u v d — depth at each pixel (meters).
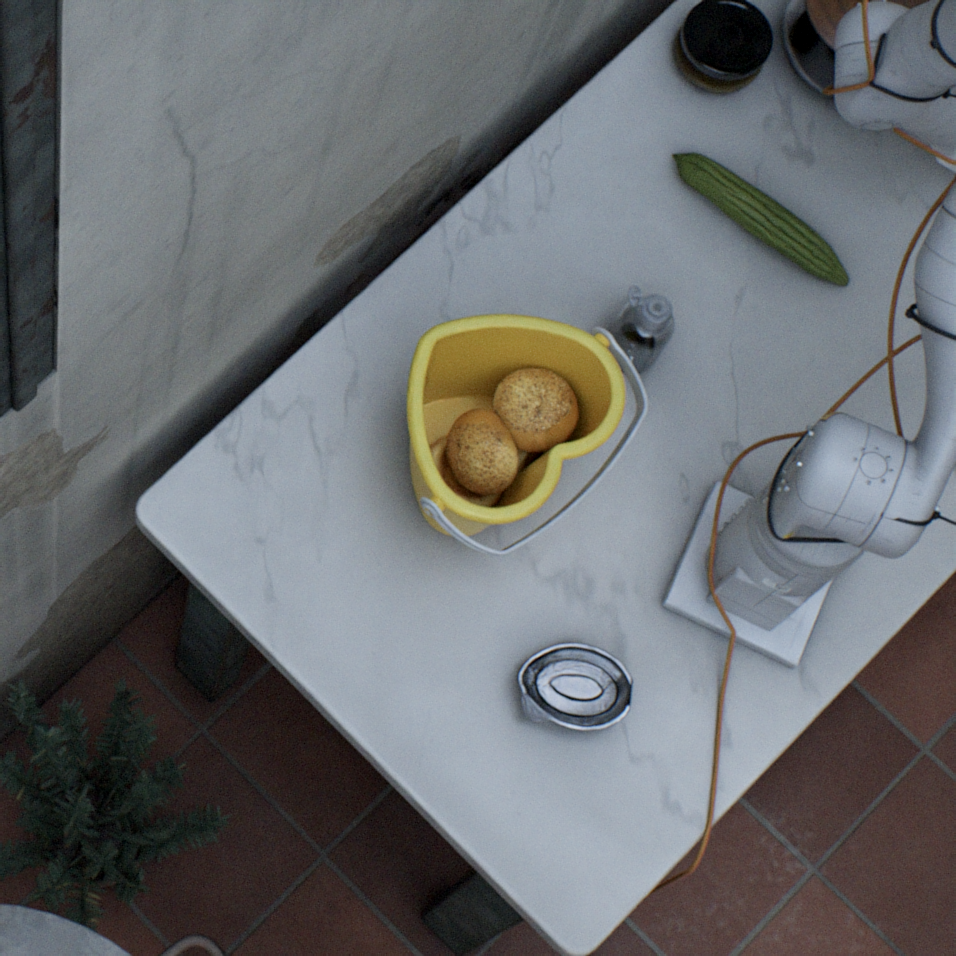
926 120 2.153
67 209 1.539
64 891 2.862
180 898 2.860
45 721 2.931
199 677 2.877
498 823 2.139
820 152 2.361
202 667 2.818
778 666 2.187
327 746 2.921
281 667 2.196
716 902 2.859
